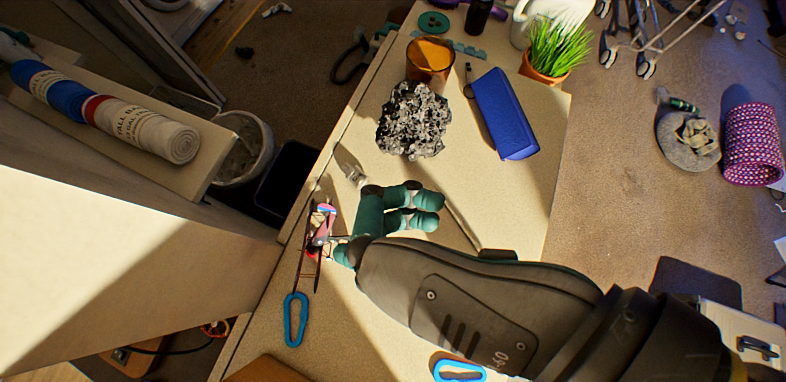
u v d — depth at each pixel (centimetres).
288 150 112.5
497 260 9.2
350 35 177.0
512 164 47.7
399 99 34.7
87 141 42.5
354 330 39.0
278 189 115.7
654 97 164.0
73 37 97.1
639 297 6.2
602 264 129.2
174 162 37.8
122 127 36.6
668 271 127.4
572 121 156.5
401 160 47.8
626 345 5.3
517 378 92.4
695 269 127.5
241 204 139.2
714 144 132.6
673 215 137.4
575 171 145.9
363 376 36.9
